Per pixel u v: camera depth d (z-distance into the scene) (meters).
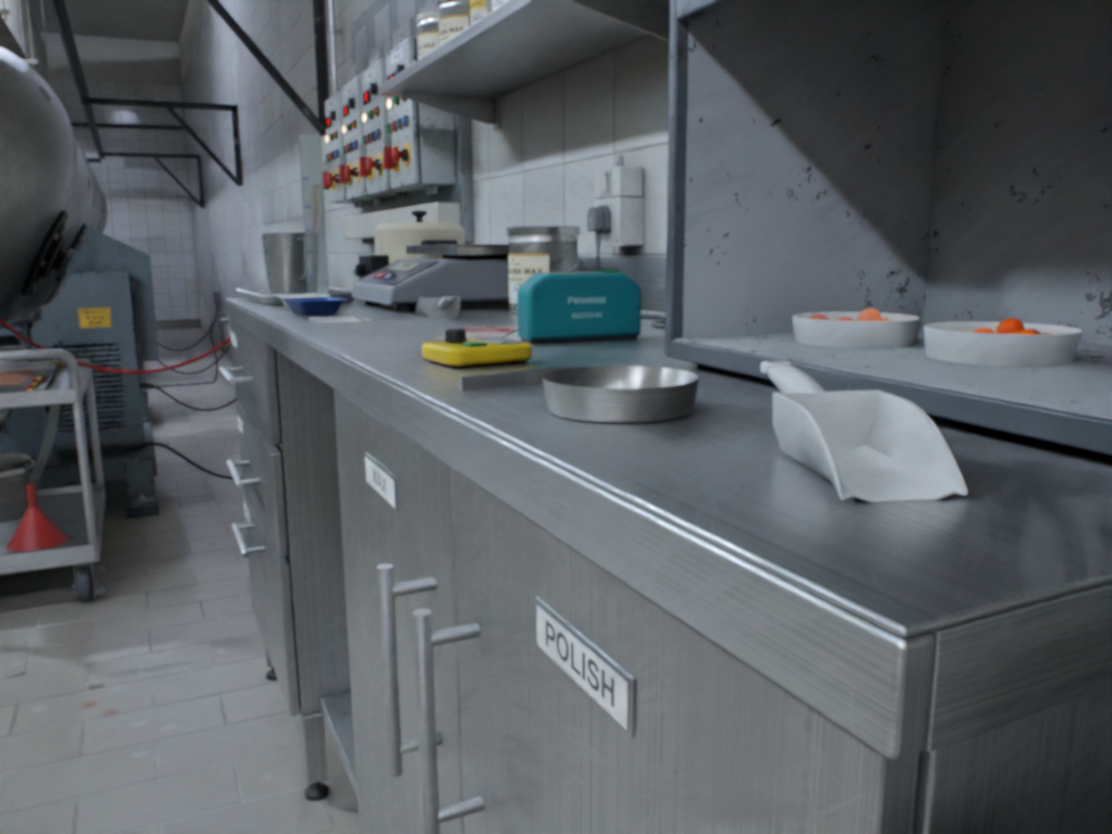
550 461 0.445
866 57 0.792
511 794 0.559
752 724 0.319
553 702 0.484
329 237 3.770
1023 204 0.757
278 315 1.419
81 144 10.809
